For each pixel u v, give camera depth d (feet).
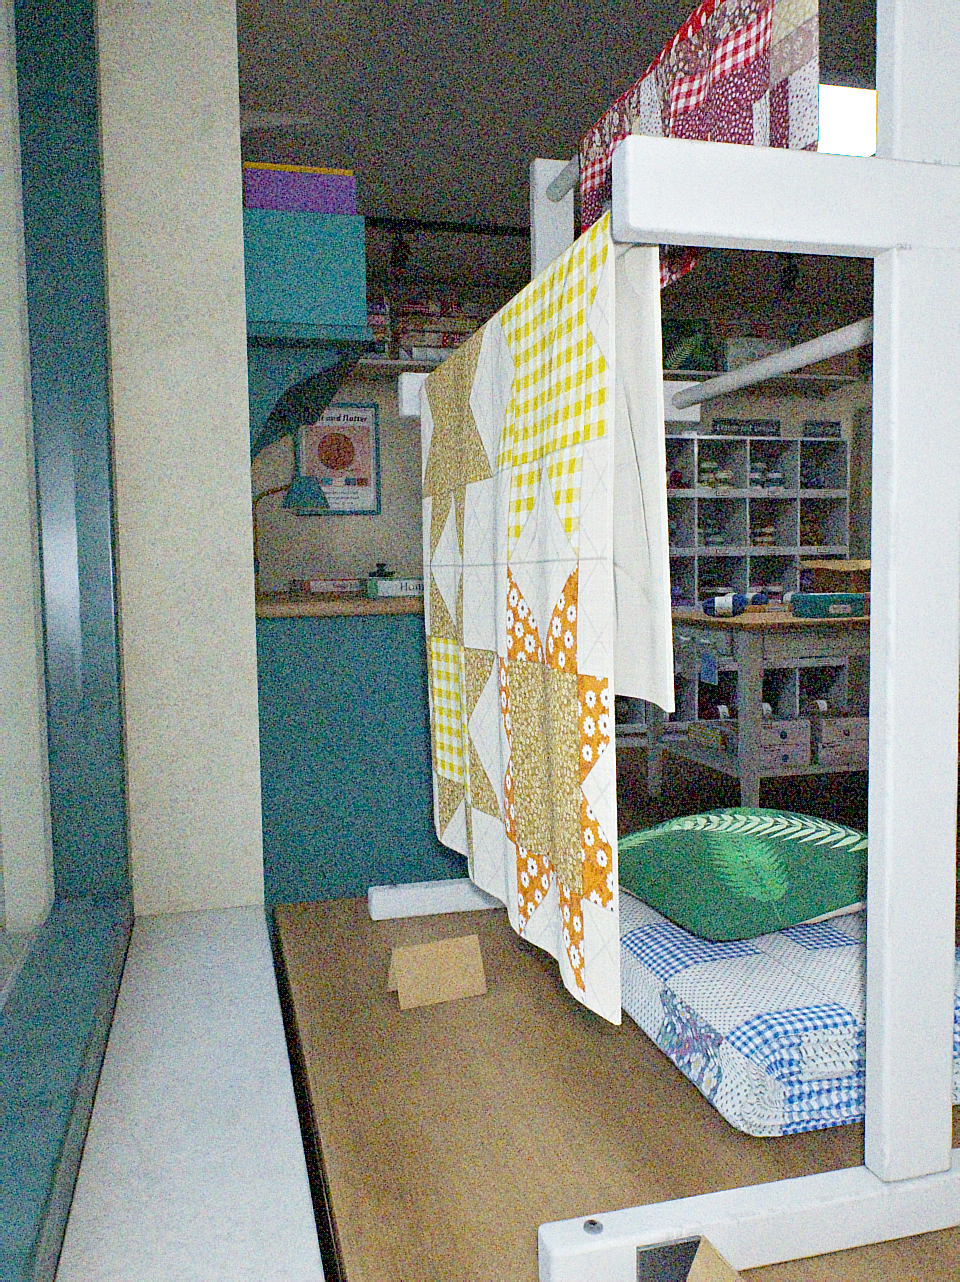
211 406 4.017
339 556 17.741
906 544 1.957
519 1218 2.137
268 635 5.187
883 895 2.009
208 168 3.959
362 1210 2.172
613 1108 2.565
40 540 3.711
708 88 2.635
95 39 3.679
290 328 5.156
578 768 2.187
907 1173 2.050
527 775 2.576
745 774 11.603
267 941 3.751
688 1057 2.609
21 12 3.587
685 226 1.801
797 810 13.241
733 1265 1.952
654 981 2.817
